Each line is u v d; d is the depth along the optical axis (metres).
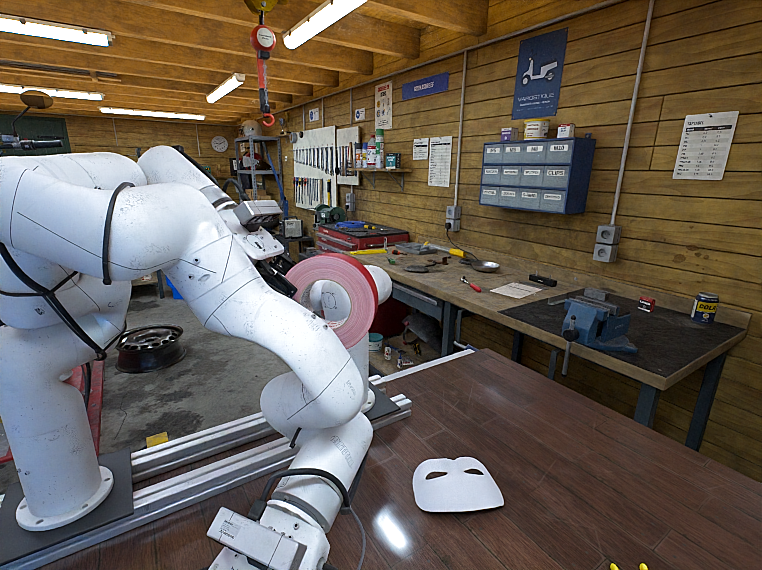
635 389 1.760
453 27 2.072
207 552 0.603
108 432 2.129
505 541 0.628
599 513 0.682
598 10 1.670
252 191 5.435
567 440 0.867
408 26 2.547
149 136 6.141
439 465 0.750
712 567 0.592
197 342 3.232
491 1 2.108
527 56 1.973
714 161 1.409
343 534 0.636
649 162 1.589
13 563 0.557
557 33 1.828
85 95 4.003
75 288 0.523
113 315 0.616
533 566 0.589
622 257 1.728
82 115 5.624
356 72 3.075
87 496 0.625
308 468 0.412
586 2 1.705
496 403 1.000
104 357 0.635
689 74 1.440
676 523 0.665
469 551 0.611
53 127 5.504
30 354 0.531
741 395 1.445
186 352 3.056
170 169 0.572
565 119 1.856
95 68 3.099
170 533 0.633
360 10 2.300
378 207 3.338
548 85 1.901
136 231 0.343
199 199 0.422
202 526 0.647
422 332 2.596
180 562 0.587
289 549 0.339
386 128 3.074
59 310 0.506
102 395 2.461
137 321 3.648
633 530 0.651
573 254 1.918
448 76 2.443
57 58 2.967
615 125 1.677
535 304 1.610
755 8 1.273
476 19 2.102
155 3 1.822
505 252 2.266
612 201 1.730
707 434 1.551
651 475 0.770
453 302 1.726
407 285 2.071
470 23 2.087
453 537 0.634
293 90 3.969
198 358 2.963
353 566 0.585
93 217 0.336
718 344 1.258
